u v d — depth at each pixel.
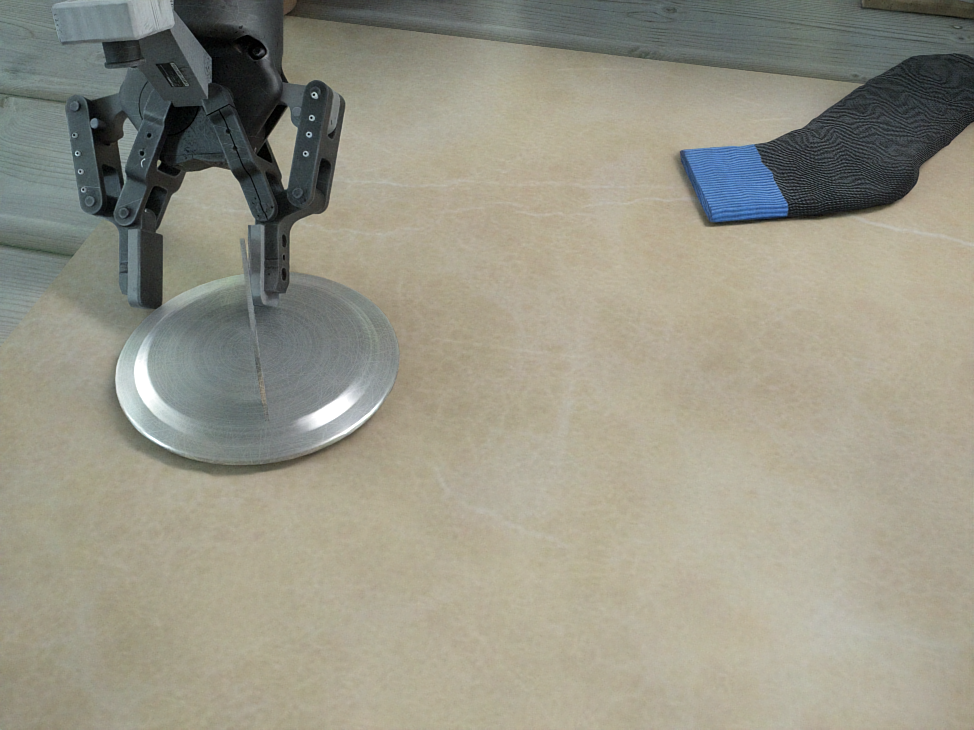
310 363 0.543
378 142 0.708
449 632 0.453
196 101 0.553
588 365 0.565
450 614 0.459
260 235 0.552
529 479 0.511
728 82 0.766
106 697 0.431
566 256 0.628
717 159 0.684
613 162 0.695
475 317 0.590
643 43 0.806
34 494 0.502
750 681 0.439
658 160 0.698
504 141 0.711
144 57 0.529
